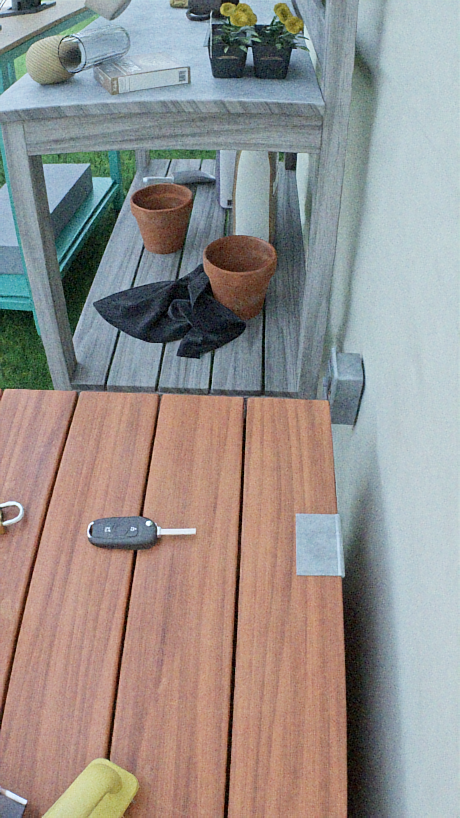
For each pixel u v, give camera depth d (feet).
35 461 2.491
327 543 2.232
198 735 1.736
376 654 2.364
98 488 2.404
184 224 4.953
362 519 2.914
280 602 2.072
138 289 4.718
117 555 2.197
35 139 2.813
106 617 2.022
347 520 3.394
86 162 8.445
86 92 2.732
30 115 2.654
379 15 2.438
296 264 4.994
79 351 4.243
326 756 1.681
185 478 2.444
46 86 2.866
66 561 2.172
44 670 1.870
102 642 1.955
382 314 2.670
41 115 2.656
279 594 2.094
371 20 2.621
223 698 1.827
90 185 6.844
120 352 4.234
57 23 4.536
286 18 2.689
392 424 2.406
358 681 2.693
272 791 1.603
